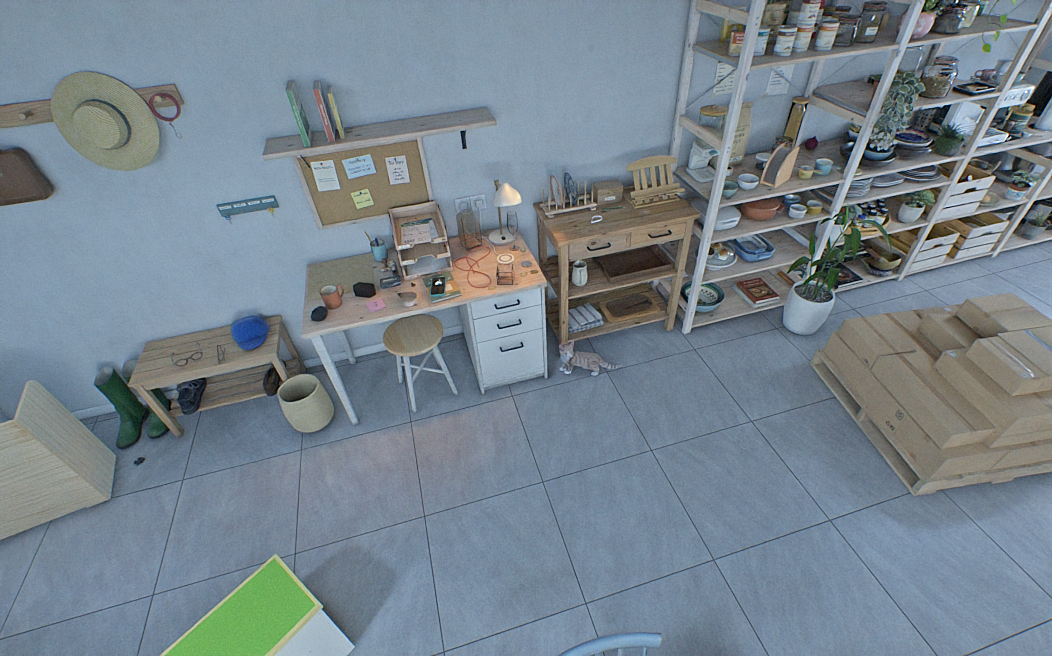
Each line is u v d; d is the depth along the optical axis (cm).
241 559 228.8
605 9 236.4
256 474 262.3
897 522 227.0
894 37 244.9
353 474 259.5
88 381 283.6
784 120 304.3
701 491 243.0
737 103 230.4
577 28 238.2
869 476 244.7
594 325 314.6
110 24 190.6
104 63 197.4
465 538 231.1
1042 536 219.3
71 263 241.1
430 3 215.3
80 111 194.2
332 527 238.3
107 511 250.4
